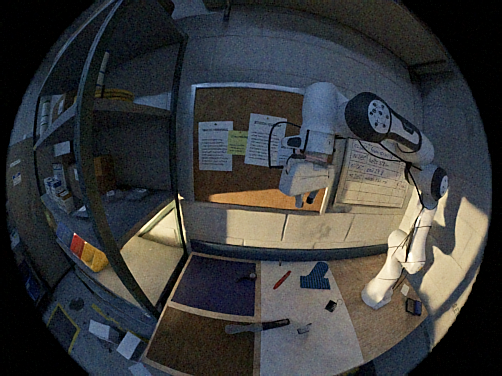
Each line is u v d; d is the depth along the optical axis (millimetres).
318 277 657
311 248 777
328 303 486
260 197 668
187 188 688
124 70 461
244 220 730
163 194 631
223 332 385
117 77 473
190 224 760
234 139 585
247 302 533
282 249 769
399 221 696
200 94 524
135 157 648
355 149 567
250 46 446
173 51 449
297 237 752
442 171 169
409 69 313
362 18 196
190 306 473
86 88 126
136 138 612
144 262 639
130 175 682
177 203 690
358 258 771
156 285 529
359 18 208
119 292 410
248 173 633
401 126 178
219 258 782
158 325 345
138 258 651
